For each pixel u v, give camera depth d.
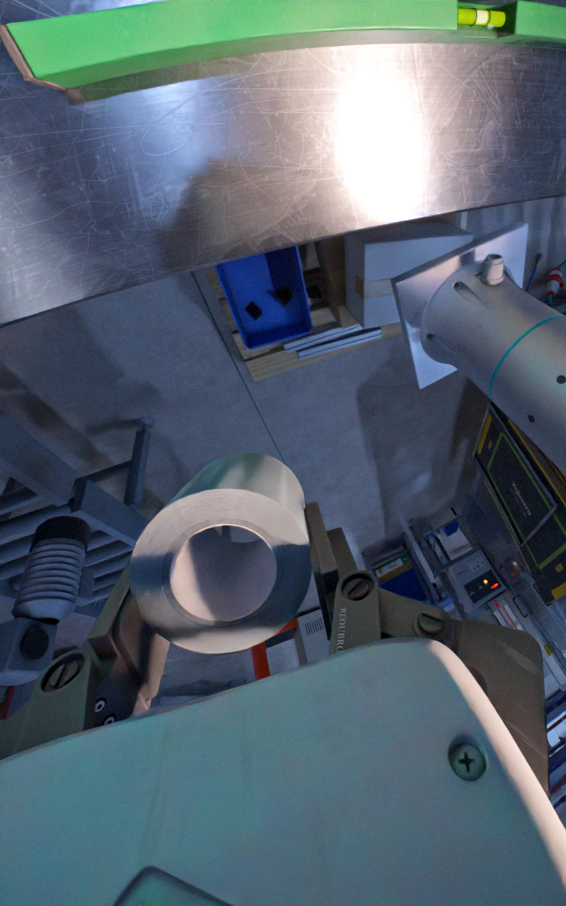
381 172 0.273
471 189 0.319
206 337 1.105
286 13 0.150
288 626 3.637
